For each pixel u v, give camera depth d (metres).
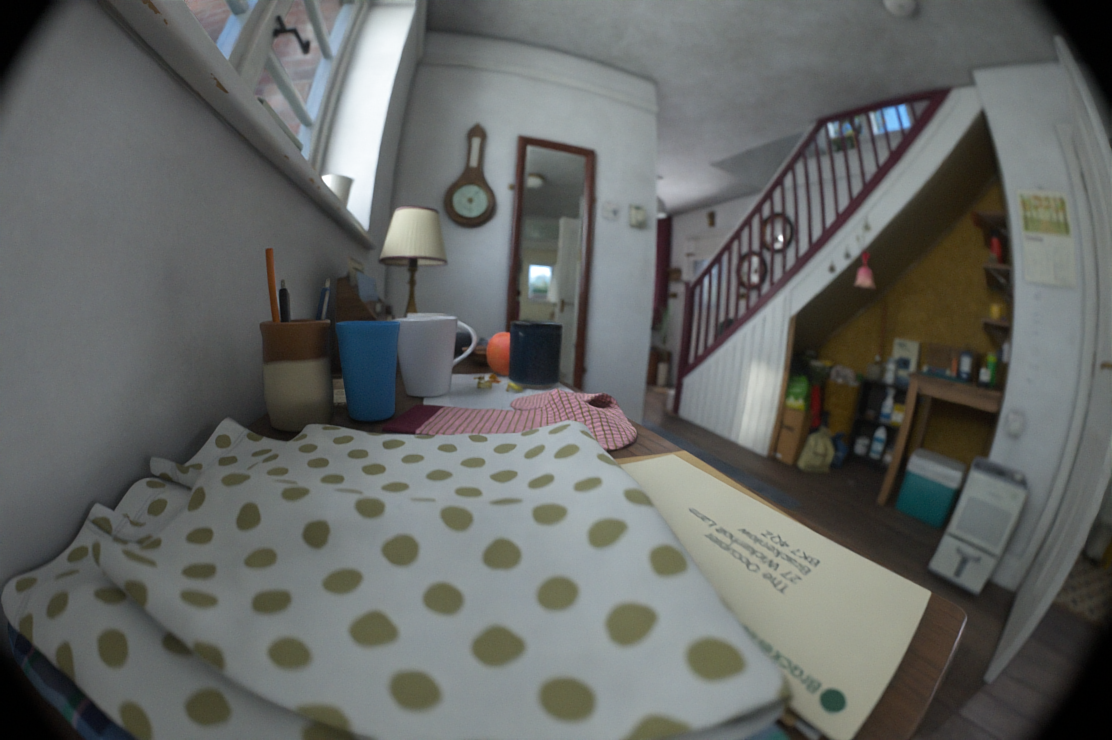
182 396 0.178
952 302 1.301
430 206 1.379
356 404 0.306
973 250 1.066
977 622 0.338
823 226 1.638
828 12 0.609
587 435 0.221
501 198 1.471
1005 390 0.628
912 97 0.784
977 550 0.508
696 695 0.055
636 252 1.737
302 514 0.121
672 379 4.606
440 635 0.085
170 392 0.162
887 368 1.725
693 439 2.534
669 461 0.260
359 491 0.158
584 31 1.200
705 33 1.056
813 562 0.126
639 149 1.636
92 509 0.061
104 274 0.085
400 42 0.791
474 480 0.194
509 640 0.086
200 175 0.163
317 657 0.063
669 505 0.195
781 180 1.880
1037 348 0.428
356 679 0.061
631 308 1.784
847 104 1.173
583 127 1.518
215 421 0.227
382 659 0.071
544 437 0.236
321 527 0.119
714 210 3.664
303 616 0.078
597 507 0.137
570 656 0.078
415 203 1.355
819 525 1.270
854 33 0.644
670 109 1.861
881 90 0.902
